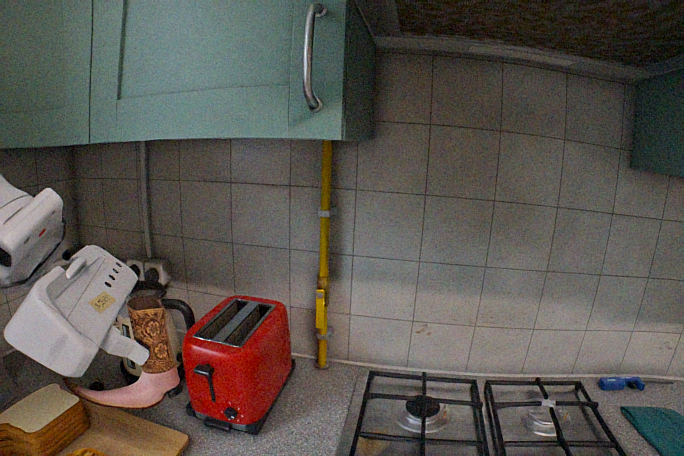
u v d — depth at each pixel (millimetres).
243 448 601
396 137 767
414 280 831
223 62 471
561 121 690
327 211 789
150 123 504
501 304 807
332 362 910
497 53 653
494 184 751
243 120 477
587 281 755
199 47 471
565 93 674
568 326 787
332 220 834
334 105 451
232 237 890
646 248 707
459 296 821
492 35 558
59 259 918
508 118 713
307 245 859
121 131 517
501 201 756
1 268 235
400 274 834
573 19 402
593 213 719
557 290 774
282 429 664
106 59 493
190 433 617
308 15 390
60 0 492
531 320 802
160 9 466
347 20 432
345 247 843
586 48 512
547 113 693
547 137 705
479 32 553
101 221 967
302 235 855
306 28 393
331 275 865
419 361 877
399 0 448
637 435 593
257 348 639
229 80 475
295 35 438
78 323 243
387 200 801
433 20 523
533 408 693
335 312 886
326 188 779
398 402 750
